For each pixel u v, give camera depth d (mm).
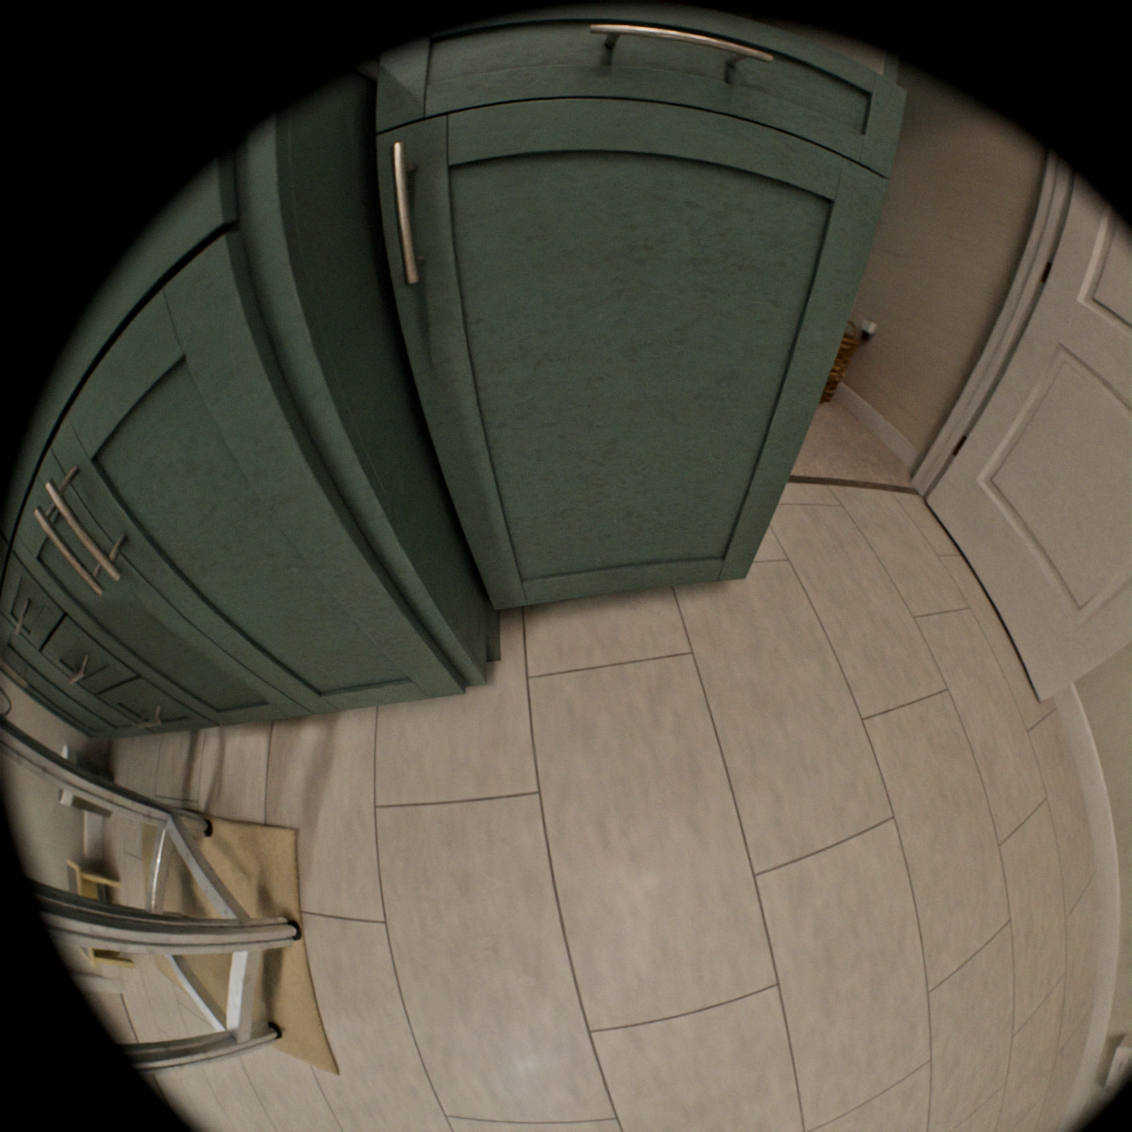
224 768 481
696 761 604
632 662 684
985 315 537
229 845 400
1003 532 757
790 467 448
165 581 163
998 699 697
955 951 413
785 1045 360
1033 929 392
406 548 292
